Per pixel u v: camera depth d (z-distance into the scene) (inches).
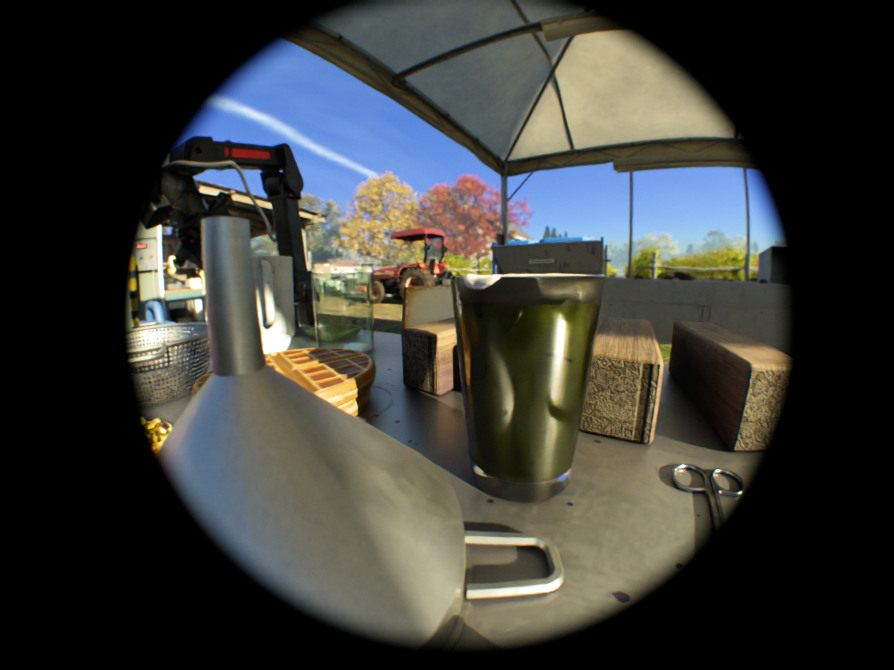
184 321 148.73
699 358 10.35
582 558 4.78
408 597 3.13
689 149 89.69
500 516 5.96
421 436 9.23
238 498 2.91
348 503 3.56
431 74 66.57
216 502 2.80
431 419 10.33
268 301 20.36
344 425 4.61
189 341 10.76
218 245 3.50
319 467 3.65
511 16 53.28
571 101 85.80
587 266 68.47
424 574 3.48
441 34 54.38
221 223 3.49
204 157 17.54
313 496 3.35
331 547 3.07
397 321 243.29
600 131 96.12
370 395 12.46
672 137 91.33
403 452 5.54
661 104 76.17
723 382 8.24
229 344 3.68
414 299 17.91
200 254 17.52
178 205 16.38
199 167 17.31
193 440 3.16
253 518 2.86
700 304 57.32
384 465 4.54
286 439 3.61
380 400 11.95
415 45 56.47
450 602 3.38
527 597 4.12
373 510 3.72
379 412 10.89
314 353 13.82
